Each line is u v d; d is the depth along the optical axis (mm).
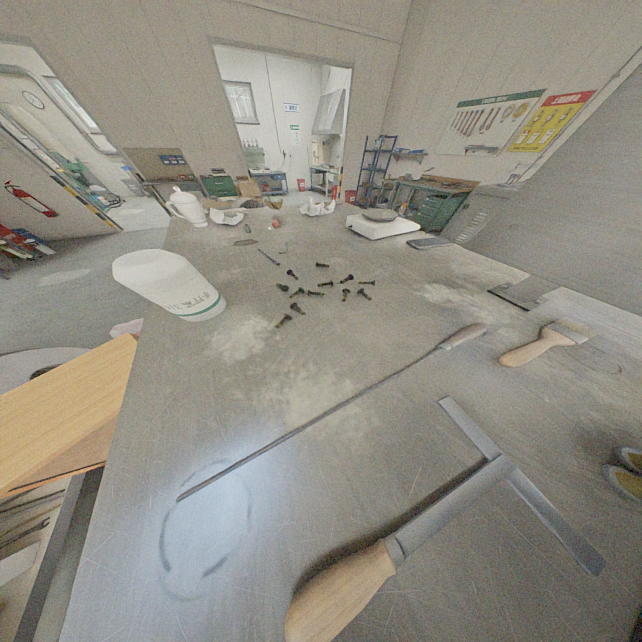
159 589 115
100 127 2175
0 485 386
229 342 258
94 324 1553
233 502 143
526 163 2093
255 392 206
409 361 238
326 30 2251
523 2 1688
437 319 296
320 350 249
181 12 1810
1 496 392
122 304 1748
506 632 106
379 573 110
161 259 197
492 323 291
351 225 569
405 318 297
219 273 394
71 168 4023
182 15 1824
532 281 299
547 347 245
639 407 198
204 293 253
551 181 223
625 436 178
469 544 129
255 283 367
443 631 106
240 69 3623
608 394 208
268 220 671
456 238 1616
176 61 2019
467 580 118
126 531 132
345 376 222
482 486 145
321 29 2229
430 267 423
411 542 123
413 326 284
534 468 160
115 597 113
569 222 224
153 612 109
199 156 2738
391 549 119
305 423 183
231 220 616
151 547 127
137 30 1797
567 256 238
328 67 3868
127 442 171
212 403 197
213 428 180
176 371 224
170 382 214
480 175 2491
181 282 215
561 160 210
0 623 452
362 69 2666
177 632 105
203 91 2260
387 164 3624
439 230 3326
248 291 347
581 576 120
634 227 189
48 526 566
